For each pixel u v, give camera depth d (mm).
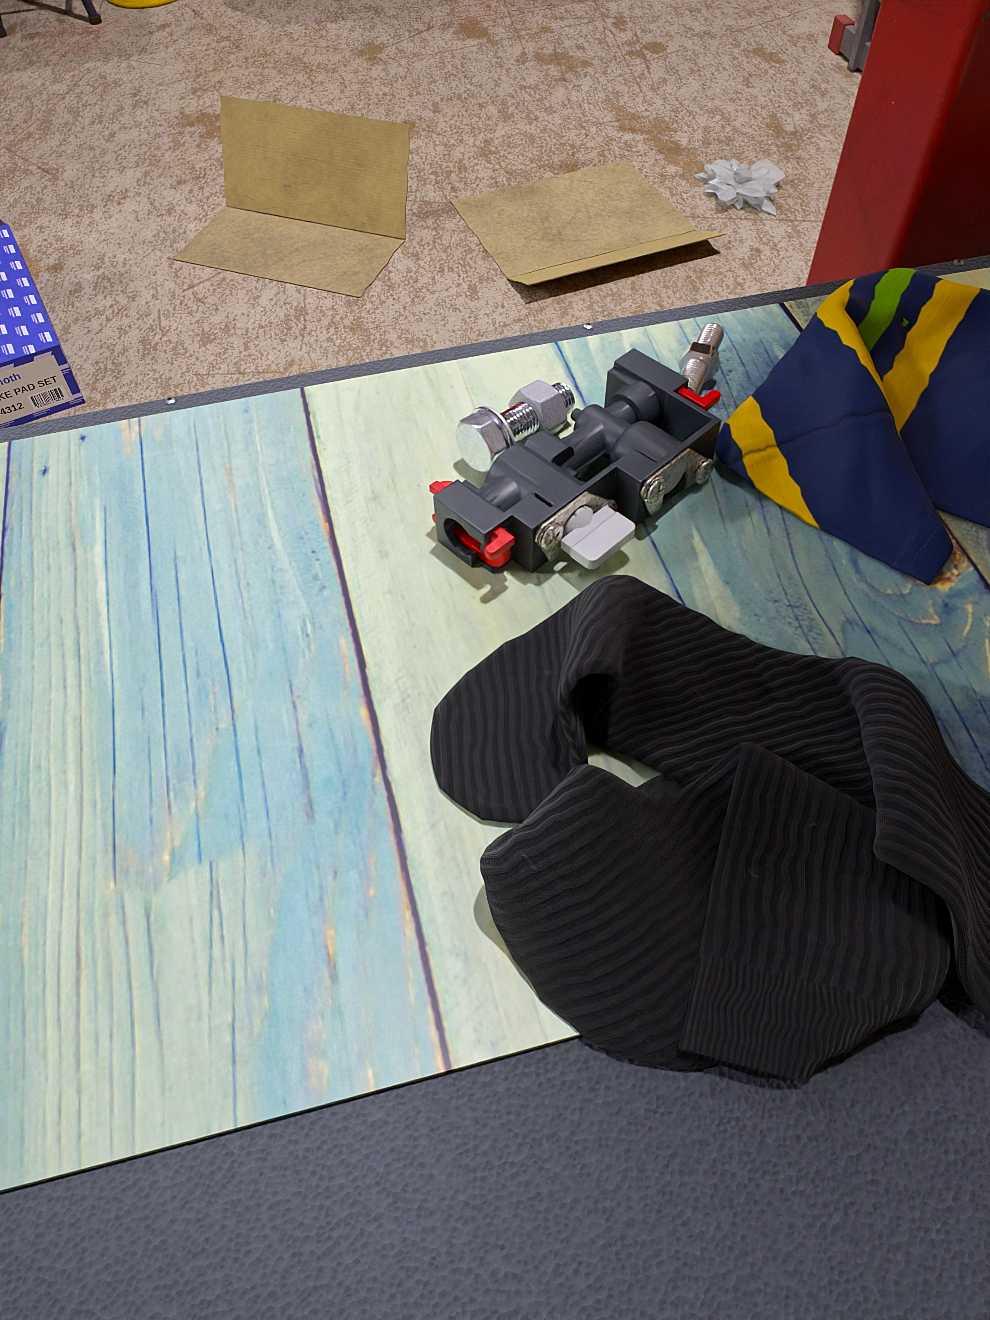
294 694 370
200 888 324
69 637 389
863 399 430
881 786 307
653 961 290
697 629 378
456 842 332
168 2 2865
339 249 2033
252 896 322
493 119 2372
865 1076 287
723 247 2011
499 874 293
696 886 308
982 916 303
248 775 350
